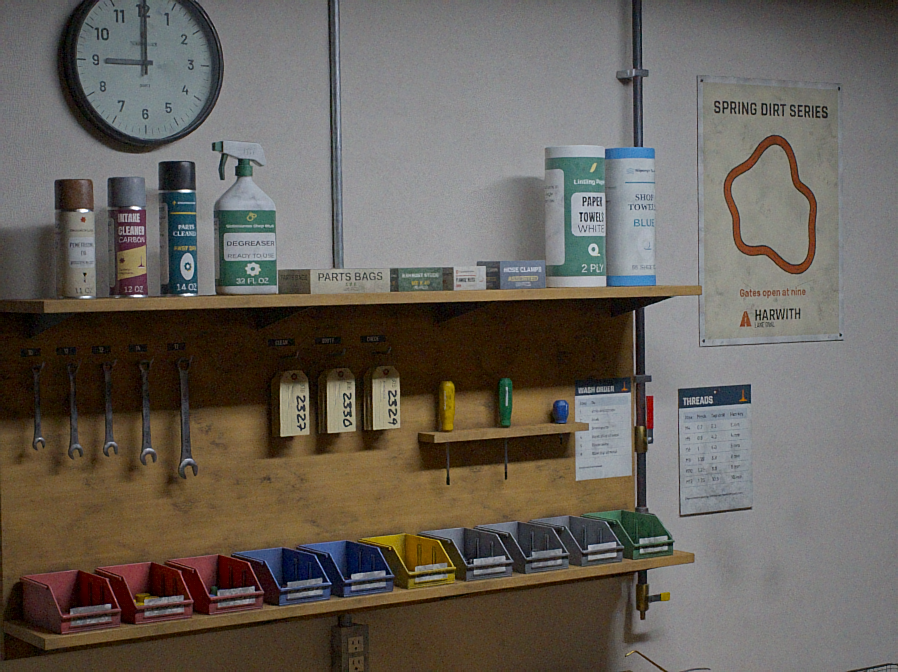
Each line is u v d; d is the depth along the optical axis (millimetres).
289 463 3446
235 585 3301
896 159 4407
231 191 3226
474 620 3751
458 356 3654
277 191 3471
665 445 4025
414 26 3632
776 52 4179
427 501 3622
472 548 3631
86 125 3254
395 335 3570
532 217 3806
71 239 3046
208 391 3348
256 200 3235
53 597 3035
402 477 3588
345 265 3558
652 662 3627
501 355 3713
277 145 3468
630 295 3613
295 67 3485
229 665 3441
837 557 4331
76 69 3202
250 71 3432
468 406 3671
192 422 3332
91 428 3223
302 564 3370
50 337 3176
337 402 3448
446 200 3686
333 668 3556
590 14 3877
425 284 3432
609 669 3953
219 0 3392
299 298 3198
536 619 3840
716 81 4075
